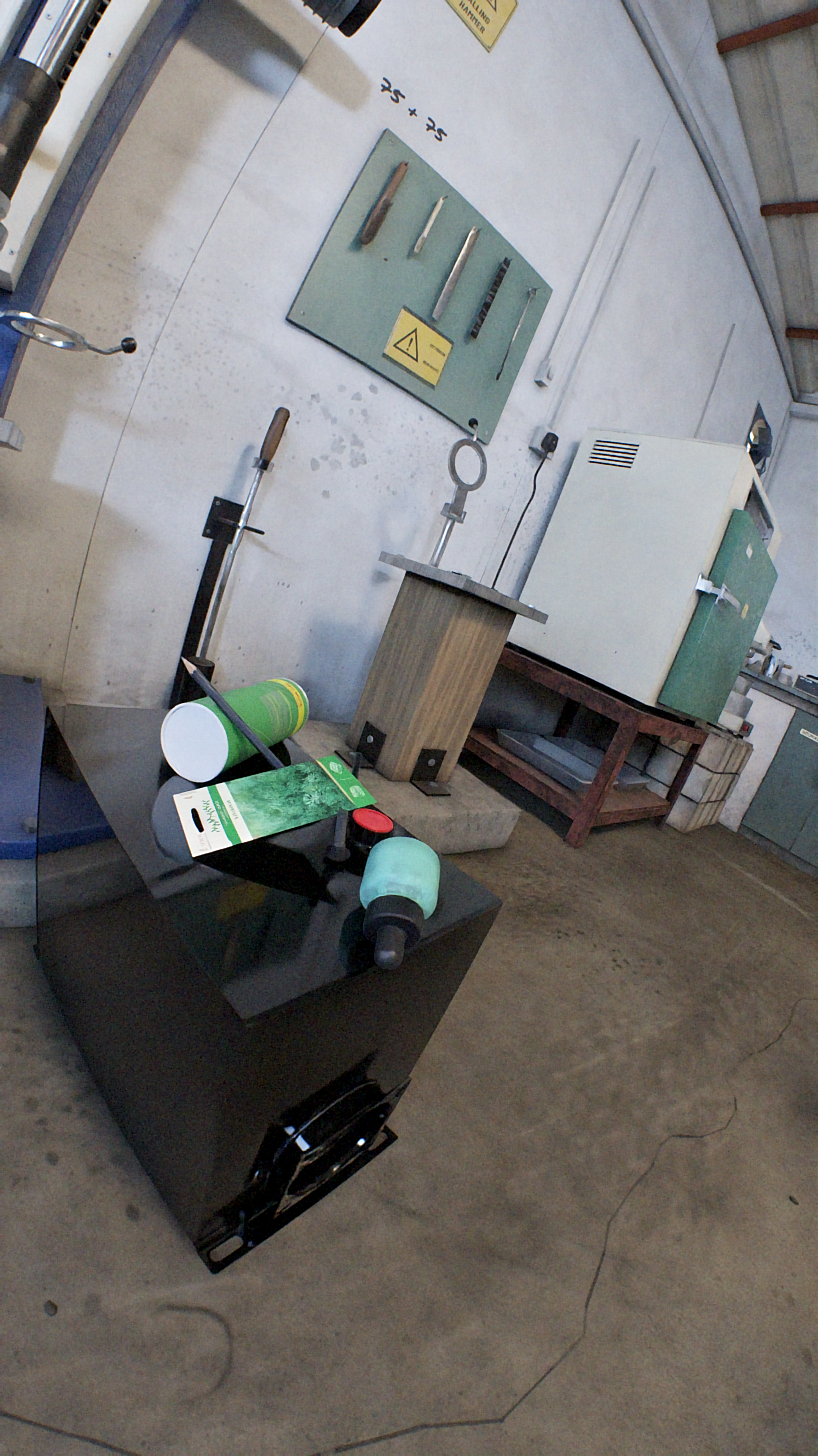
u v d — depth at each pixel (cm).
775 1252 40.8
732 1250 41.0
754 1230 44.0
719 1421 22.8
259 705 45.7
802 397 286.2
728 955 119.0
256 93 63.6
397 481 137.9
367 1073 37.2
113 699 112.7
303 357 104.7
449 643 111.8
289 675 143.9
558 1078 64.9
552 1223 42.4
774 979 113.2
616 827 190.6
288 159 76.0
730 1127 61.7
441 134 89.7
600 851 160.2
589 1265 38.0
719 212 163.6
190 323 85.4
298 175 79.4
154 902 26.6
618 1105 62.4
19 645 92.5
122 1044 32.5
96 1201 29.5
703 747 212.3
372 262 99.8
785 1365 27.4
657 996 92.5
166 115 57.8
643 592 149.8
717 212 162.8
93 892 33.5
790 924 155.3
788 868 229.7
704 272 176.2
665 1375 26.9
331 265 94.7
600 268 142.7
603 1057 71.7
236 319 90.8
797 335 243.6
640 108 113.9
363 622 152.6
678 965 106.8
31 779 64.2
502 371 139.2
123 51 34.8
